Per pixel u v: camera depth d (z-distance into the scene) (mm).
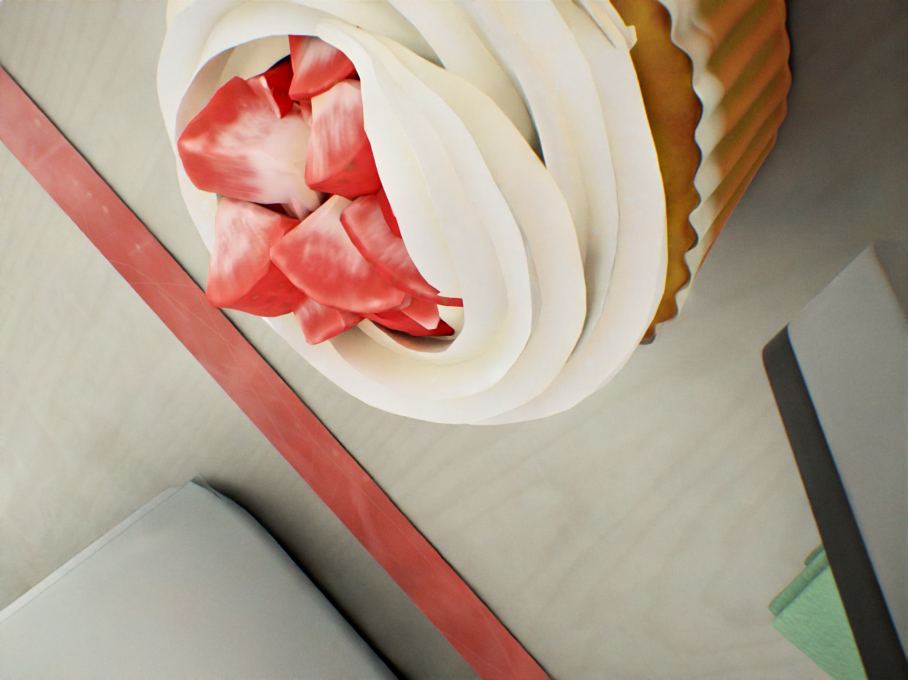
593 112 139
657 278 155
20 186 296
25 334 330
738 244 187
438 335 164
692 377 205
